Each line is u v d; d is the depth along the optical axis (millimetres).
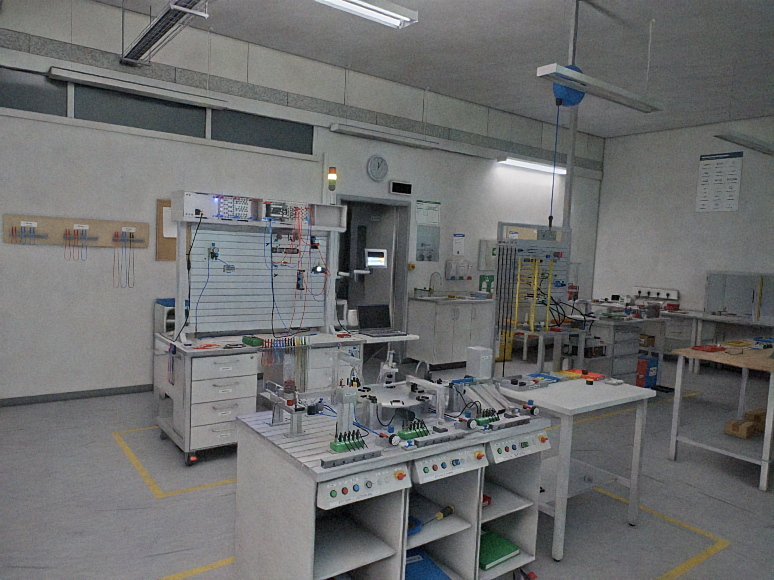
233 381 3906
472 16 5001
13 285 4899
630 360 6465
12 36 4723
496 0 4660
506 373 7299
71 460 3844
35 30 4820
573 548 3009
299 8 5010
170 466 3825
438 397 2362
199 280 4104
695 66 6000
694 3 4540
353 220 8318
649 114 8071
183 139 5617
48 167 4975
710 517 3455
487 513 2491
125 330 5471
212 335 4364
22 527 2949
